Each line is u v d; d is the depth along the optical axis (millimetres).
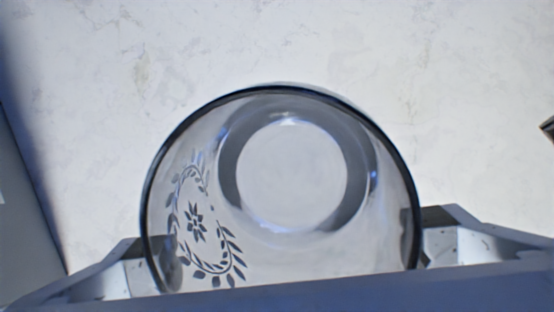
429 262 98
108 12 326
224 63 304
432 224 98
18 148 315
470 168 267
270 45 301
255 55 302
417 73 283
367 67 288
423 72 282
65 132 313
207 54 307
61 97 319
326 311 55
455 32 284
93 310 63
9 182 286
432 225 97
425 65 283
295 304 57
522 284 55
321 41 296
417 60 284
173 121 302
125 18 323
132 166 301
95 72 318
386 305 55
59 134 314
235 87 300
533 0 280
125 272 100
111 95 313
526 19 278
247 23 307
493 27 280
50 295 84
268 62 299
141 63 314
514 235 85
